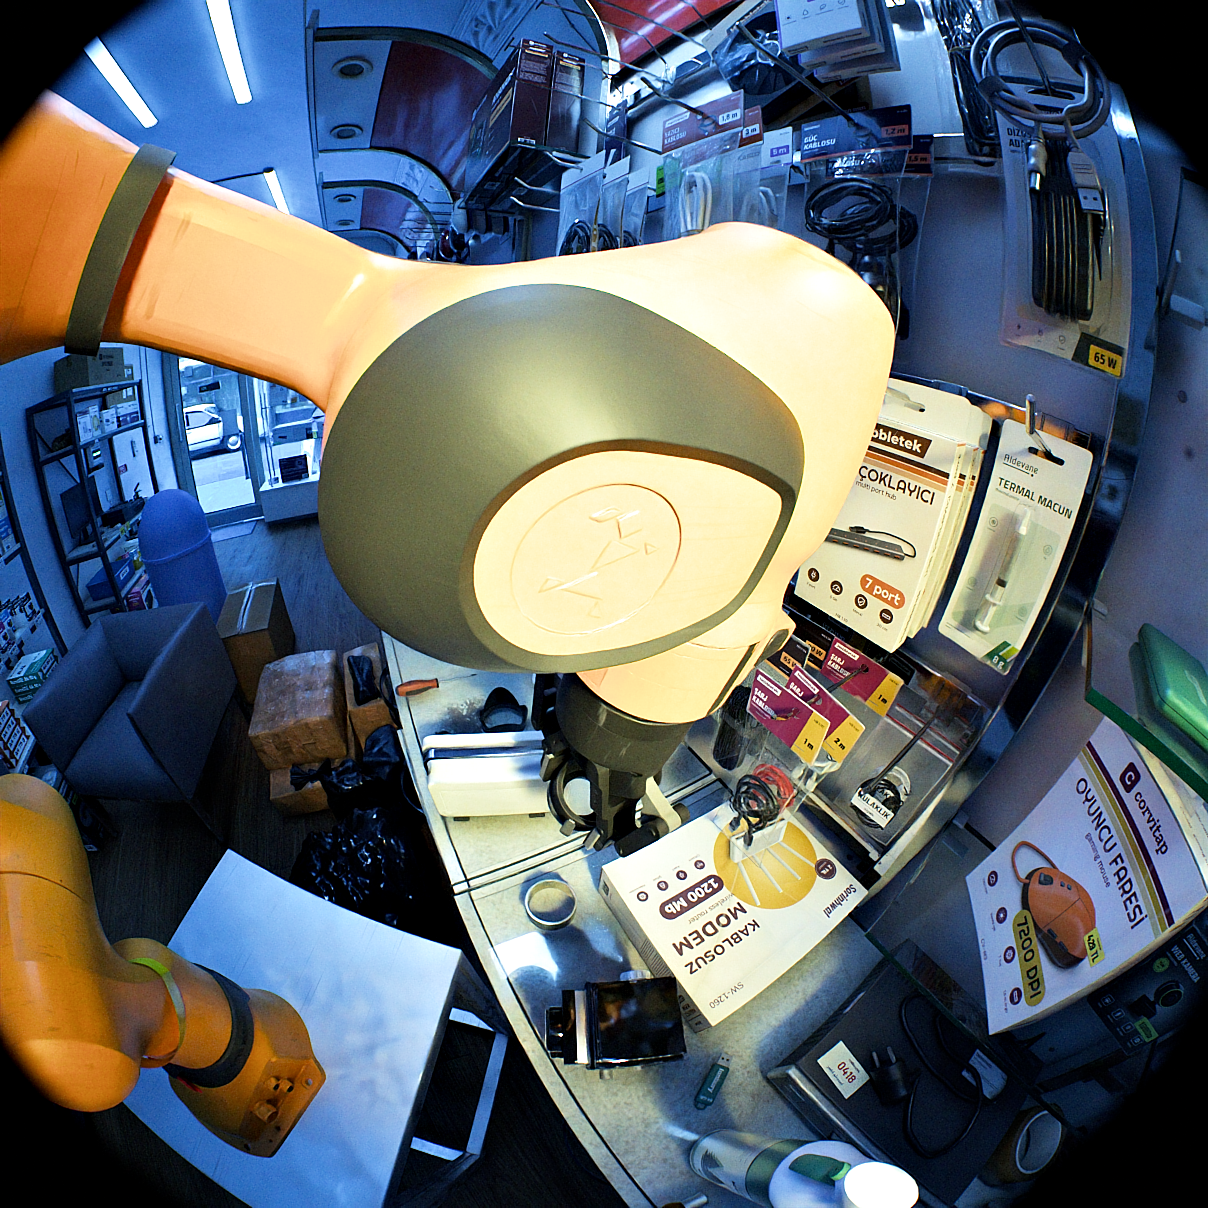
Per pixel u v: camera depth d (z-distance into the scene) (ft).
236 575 9.854
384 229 6.193
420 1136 1.626
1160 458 0.376
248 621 5.802
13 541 2.583
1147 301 0.246
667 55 1.098
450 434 0.189
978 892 0.707
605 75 1.276
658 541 0.264
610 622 0.295
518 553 0.232
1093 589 0.565
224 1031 0.518
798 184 1.002
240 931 1.110
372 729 5.153
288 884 1.381
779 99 0.680
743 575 0.340
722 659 0.518
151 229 0.183
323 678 5.033
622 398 0.198
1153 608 0.449
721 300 0.257
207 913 1.112
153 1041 0.270
